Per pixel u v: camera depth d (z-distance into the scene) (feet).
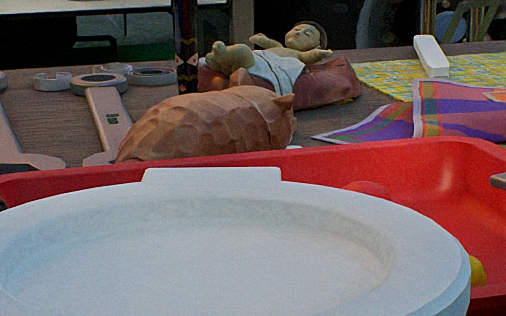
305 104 2.268
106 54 7.531
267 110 1.803
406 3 9.596
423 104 2.142
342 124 2.176
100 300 0.827
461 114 2.029
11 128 2.102
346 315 0.736
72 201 0.968
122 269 0.884
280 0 9.154
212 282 0.857
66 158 1.983
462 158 1.701
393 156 1.691
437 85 2.389
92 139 2.100
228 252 0.916
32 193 1.566
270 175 1.052
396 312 0.739
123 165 1.612
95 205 0.962
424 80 2.407
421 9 6.852
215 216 0.986
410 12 9.436
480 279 1.281
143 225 0.975
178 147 1.670
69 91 2.484
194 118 1.693
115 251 0.922
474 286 1.276
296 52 2.335
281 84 2.233
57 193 1.575
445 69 2.461
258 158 1.641
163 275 0.871
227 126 1.712
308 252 0.913
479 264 1.291
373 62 2.703
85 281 0.862
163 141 1.674
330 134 2.093
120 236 0.956
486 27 7.530
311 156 1.660
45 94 2.460
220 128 1.703
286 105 1.810
